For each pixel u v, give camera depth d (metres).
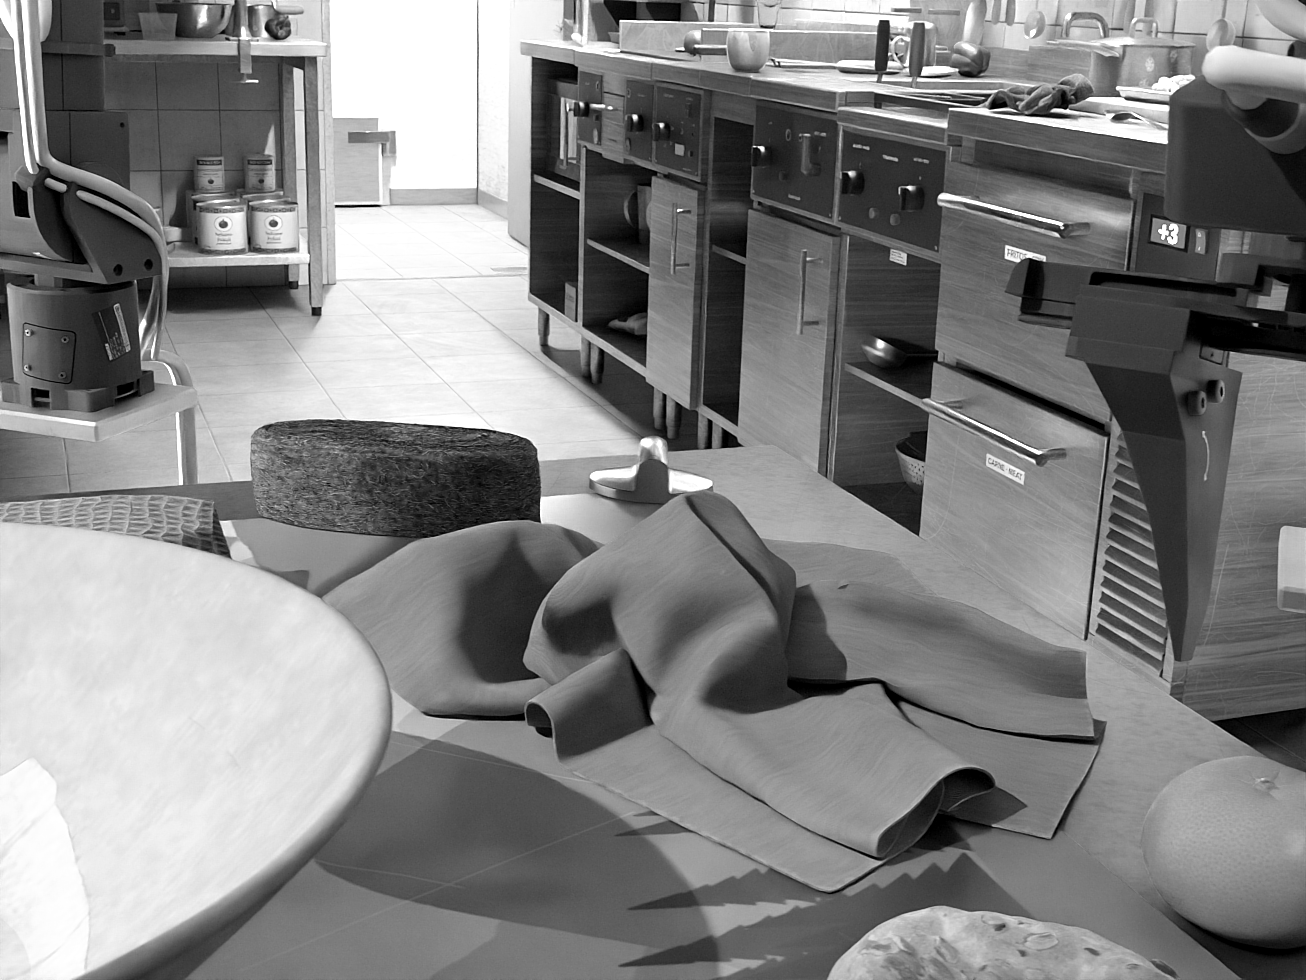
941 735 0.511
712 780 0.478
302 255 5.425
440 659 0.511
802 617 0.553
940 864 0.439
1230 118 0.328
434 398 4.479
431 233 7.311
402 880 0.423
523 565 0.550
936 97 2.997
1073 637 0.605
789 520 0.727
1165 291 0.436
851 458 3.259
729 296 3.820
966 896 0.424
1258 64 0.282
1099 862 0.443
